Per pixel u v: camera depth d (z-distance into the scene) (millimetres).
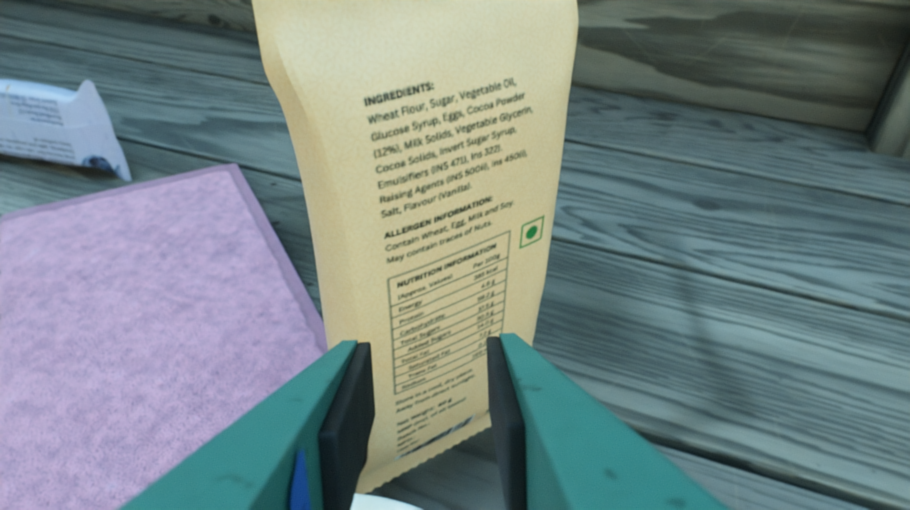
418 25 129
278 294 296
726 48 447
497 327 185
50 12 618
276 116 451
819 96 444
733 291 312
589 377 267
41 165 393
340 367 81
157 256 317
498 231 162
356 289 148
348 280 147
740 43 442
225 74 509
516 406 70
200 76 504
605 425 57
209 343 271
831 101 443
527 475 66
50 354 264
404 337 164
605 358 276
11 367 258
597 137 436
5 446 229
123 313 284
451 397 192
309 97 121
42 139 366
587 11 466
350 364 87
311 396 69
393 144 131
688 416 252
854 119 444
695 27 447
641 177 395
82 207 349
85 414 241
